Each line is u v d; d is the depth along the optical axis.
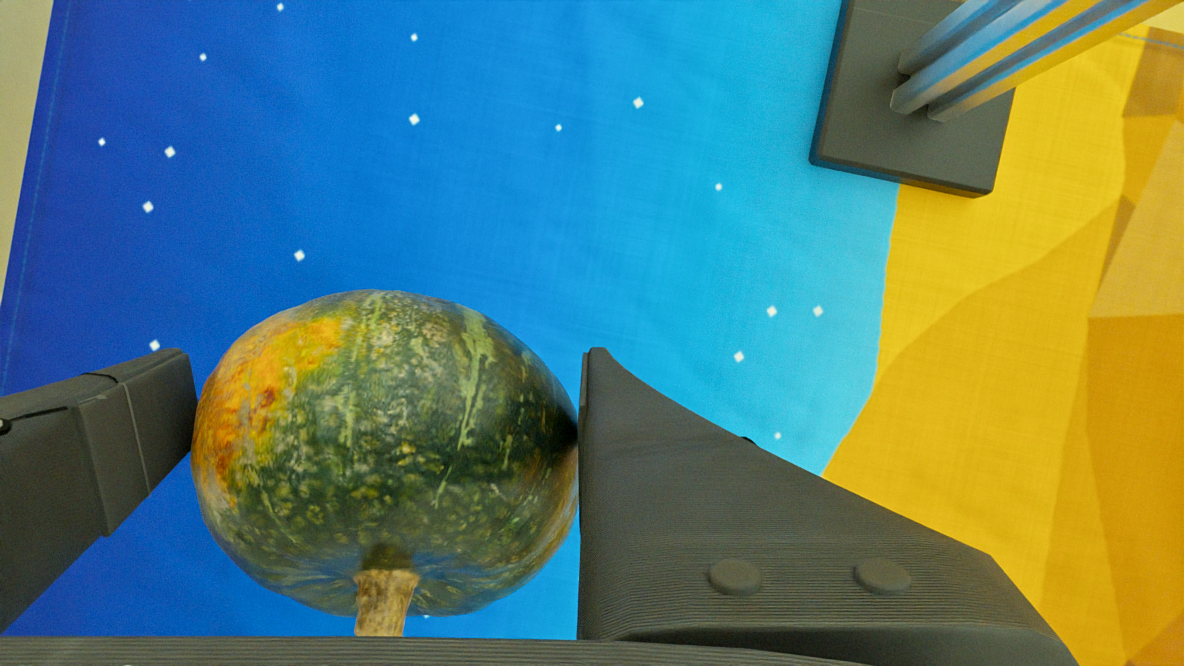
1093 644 0.270
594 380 0.121
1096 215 0.263
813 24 0.259
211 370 0.261
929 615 0.060
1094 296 0.265
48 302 0.259
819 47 0.259
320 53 0.257
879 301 0.263
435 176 0.259
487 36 0.258
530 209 0.260
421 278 0.261
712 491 0.080
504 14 0.257
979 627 0.058
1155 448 0.267
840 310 0.263
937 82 0.217
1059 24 0.170
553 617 0.266
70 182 0.258
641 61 0.259
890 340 0.264
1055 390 0.266
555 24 0.258
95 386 0.119
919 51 0.233
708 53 0.259
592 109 0.259
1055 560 0.268
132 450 0.124
